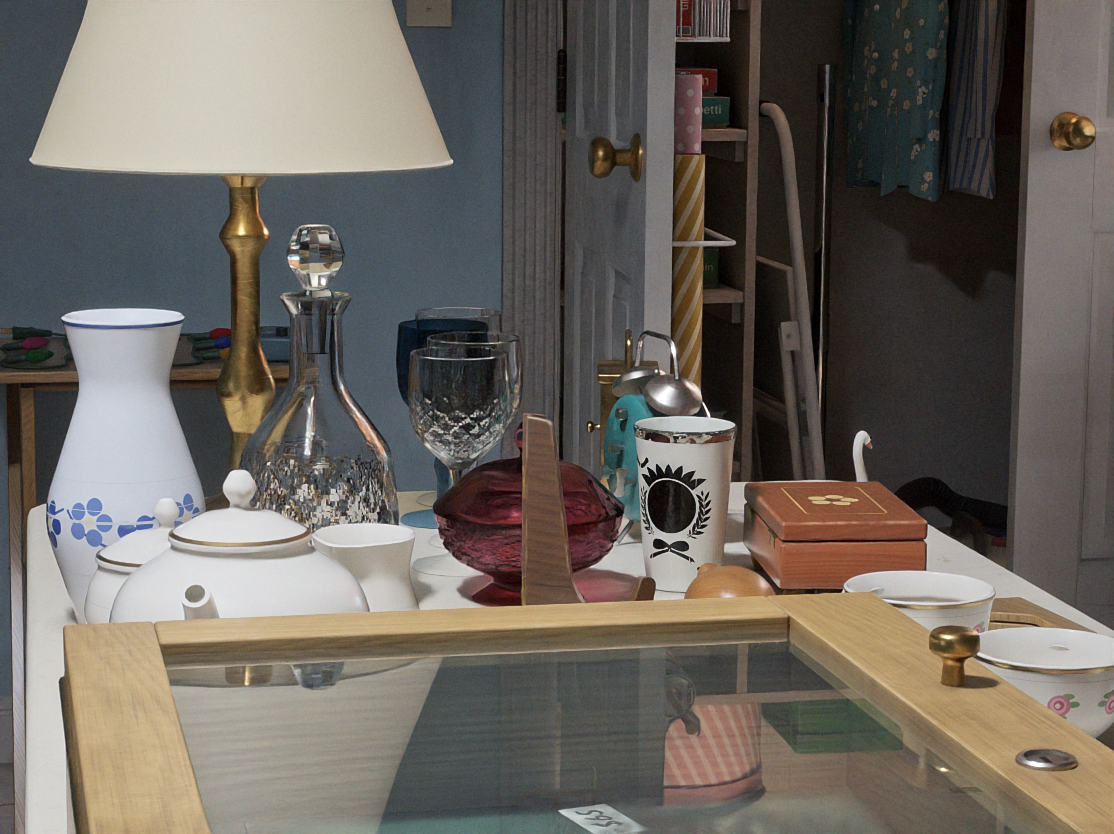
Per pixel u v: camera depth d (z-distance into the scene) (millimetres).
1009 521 4234
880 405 4982
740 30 4467
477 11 3910
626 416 1921
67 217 3838
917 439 5007
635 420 1909
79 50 1864
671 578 1781
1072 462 4215
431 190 3939
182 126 1787
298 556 1367
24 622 3918
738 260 4512
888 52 4568
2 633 3914
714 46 4639
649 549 1788
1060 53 4103
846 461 4986
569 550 1581
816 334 4694
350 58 1831
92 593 1546
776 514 1743
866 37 4664
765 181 4868
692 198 3375
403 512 2061
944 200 4943
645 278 3238
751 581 1642
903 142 4451
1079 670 1331
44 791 1319
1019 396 4180
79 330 1624
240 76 1793
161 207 3863
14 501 3654
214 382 3520
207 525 1364
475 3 3908
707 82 4471
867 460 4994
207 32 1799
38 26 3788
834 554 1721
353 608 1367
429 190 3938
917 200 4933
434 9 3891
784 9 4824
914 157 4396
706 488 1767
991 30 4332
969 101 4425
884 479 5007
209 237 3884
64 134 1838
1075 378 4193
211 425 3928
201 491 1668
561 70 3936
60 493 1638
